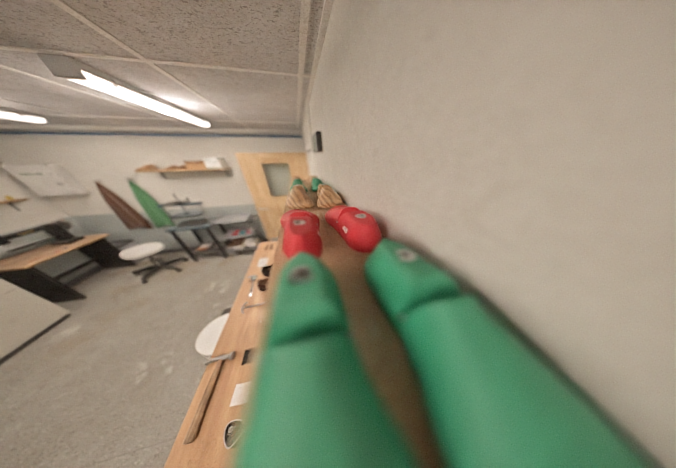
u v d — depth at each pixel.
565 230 0.109
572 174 0.102
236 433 0.107
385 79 0.266
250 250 2.953
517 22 0.113
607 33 0.083
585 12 0.088
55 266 2.055
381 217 0.371
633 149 0.082
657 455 0.091
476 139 0.151
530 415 0.083
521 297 0.139
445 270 0.216
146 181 2.228
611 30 0.082
